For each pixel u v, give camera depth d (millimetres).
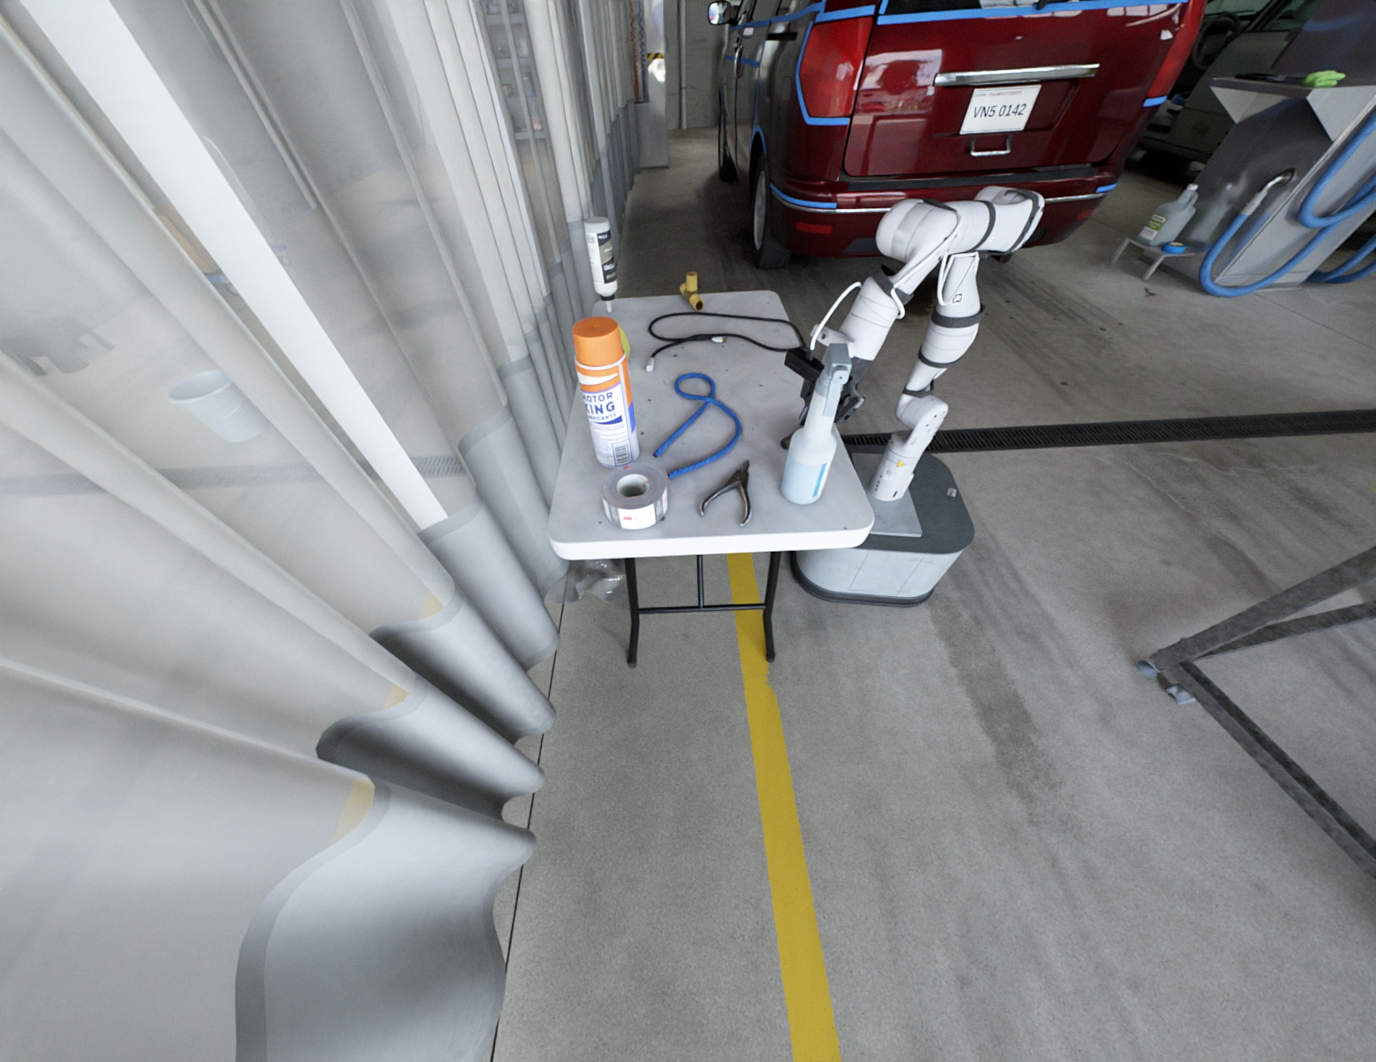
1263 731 1033
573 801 1100
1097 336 2448
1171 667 1162
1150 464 1780
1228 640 1039
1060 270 3044
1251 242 2516
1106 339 2423
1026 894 949
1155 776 1080
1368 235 3202
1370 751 1094
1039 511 1645
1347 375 2110
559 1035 847
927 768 1113
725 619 1411
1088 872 968
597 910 964
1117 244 3303
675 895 974
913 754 1135
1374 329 2368
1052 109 2044
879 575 1293
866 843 1019
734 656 1329
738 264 3379
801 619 1399
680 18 6520
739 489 753
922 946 904
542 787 1124
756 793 1094
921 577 1276
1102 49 1888
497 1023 864
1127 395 2085
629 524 694
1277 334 2378
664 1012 861
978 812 1048
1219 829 1007
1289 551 1483
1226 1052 798
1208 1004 836
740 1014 854
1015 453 1858
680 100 7266
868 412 2089
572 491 768
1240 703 1180
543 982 895
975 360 2343
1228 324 2470
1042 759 1115
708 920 945
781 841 1029
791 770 1124
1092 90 1981
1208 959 874
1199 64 4147
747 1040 832
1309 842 985
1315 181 2296
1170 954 881
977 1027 830
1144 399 2059
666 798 1096
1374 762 1079
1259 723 1146
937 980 872
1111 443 1873
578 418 908
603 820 1071
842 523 693
